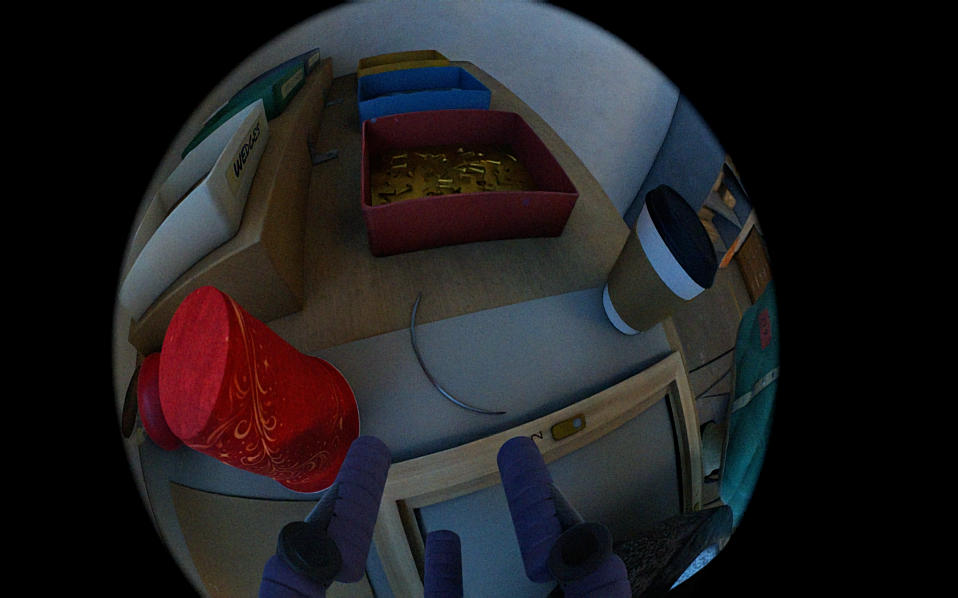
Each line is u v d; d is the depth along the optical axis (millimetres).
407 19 258
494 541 147
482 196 169
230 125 116
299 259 189
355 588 128
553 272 208
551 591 133
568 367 184
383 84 283
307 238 209
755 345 187
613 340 193
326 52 288
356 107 294
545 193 173
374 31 275
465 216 183
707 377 1176
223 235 111
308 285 195
